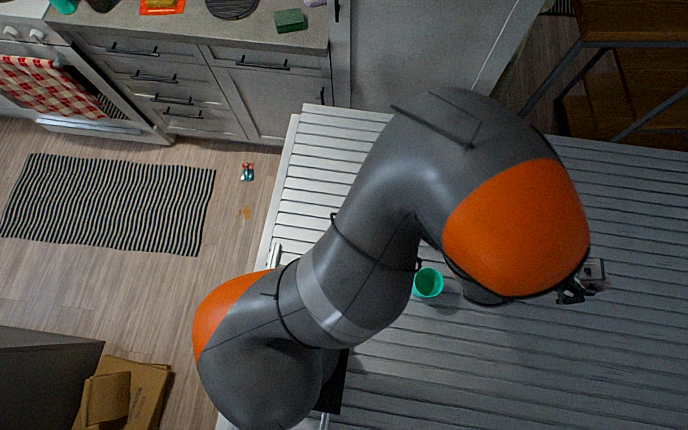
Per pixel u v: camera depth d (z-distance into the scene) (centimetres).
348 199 36.9
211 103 154.7
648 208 100.7
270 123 165.5
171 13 114.3
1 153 201.4
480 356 88.4
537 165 25.9
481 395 85.5
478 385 86.2
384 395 85.8
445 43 106.8
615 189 102.7
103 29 114.3
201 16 114.0
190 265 179.3
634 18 102.3
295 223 100.2
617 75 184.0
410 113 32.2
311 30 111.6
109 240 183.0
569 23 228.6
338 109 112.5
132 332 169.0
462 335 90.0
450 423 84.7
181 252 180.5
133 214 188.0
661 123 149.2
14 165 198.8
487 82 119.2
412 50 111.2
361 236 35.0
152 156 199.9
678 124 149.0
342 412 84.6
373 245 34.9
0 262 180.8
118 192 192.2
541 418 83.8
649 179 104.4
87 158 199.8
